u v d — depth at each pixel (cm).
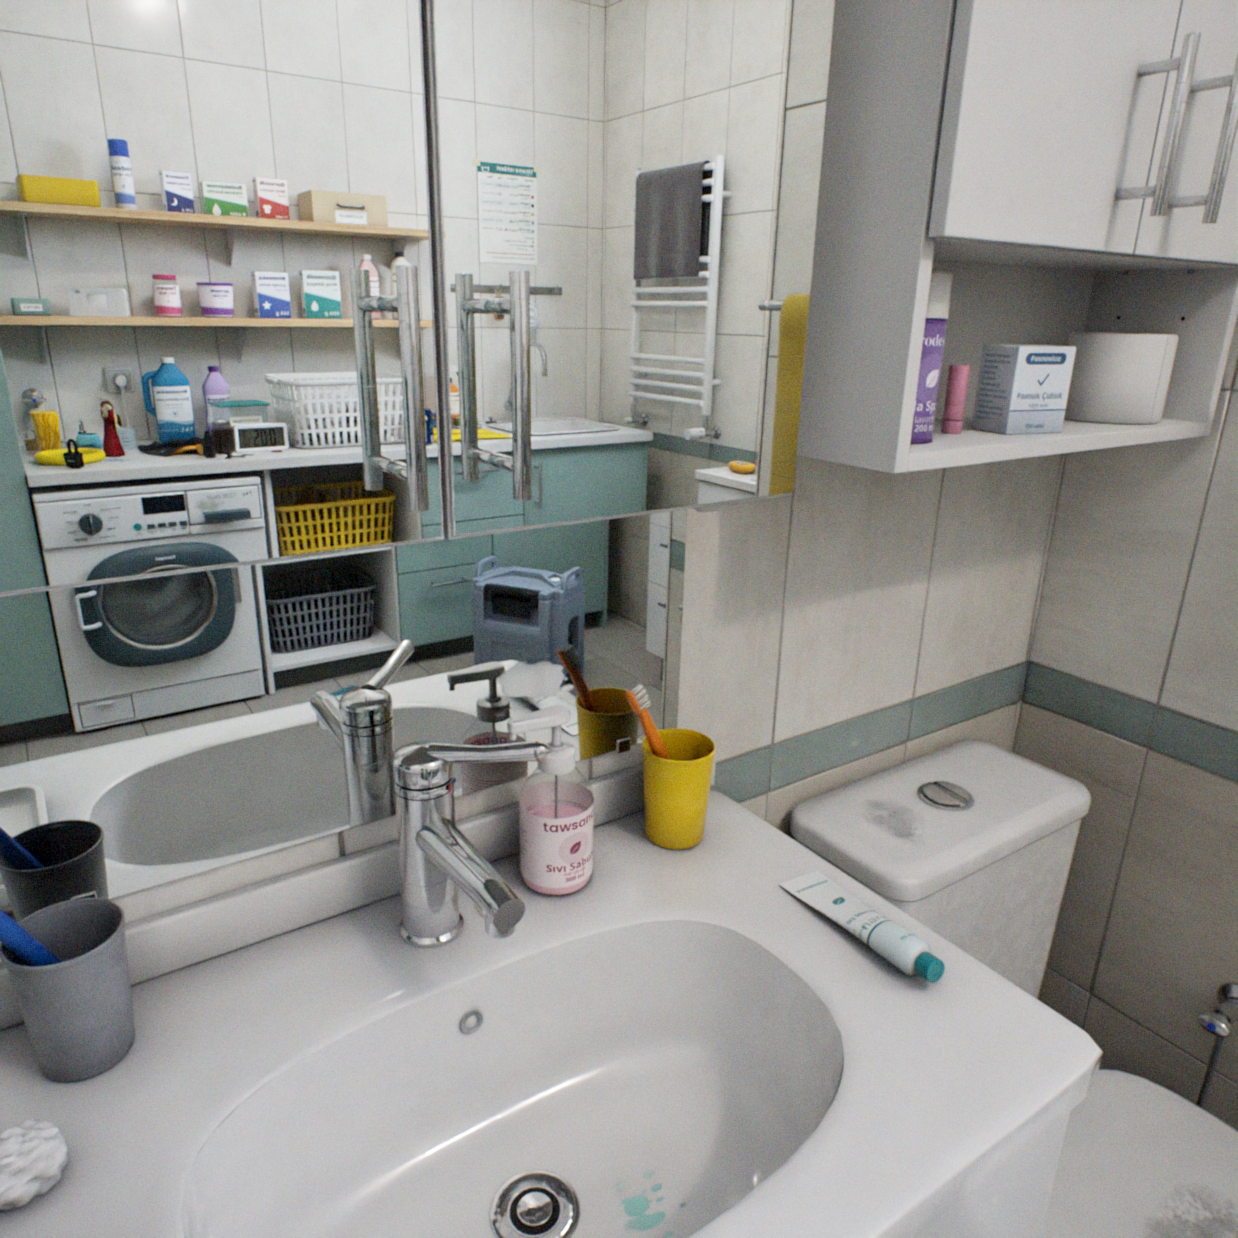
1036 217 74.7
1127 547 118.4
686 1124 74.3
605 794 91.1
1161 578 115.6
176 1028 65.3
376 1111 68.5
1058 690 129.9
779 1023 74.3
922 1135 57.9
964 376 88.4
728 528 92.2
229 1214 58.8
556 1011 76.7
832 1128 58.4
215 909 71.1
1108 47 73.8
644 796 89.0
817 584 102.3
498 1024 73.8
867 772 118.0
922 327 73.5
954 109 66.8
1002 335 105.8
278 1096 62.3
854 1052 64.5
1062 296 110.2
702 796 86.8
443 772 70.2
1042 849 110.3
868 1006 68.7
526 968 74.1
